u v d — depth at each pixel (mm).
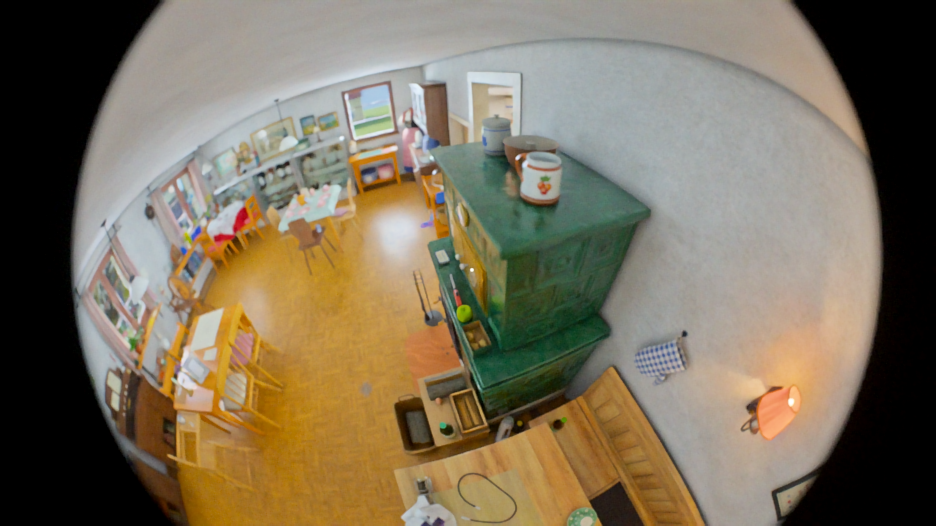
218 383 946
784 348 277
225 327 1424
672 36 315
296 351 2122
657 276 797
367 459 1422
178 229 2134
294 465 1237
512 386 1147
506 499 774
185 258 2218
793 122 164
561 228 663
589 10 333
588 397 1343
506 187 849
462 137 3119
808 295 210
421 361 2121
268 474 1078
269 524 659
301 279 2927
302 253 3058
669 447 723
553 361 1054
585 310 1112
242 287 2806
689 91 444
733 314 482
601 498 859
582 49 754
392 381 1968
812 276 197
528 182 725
